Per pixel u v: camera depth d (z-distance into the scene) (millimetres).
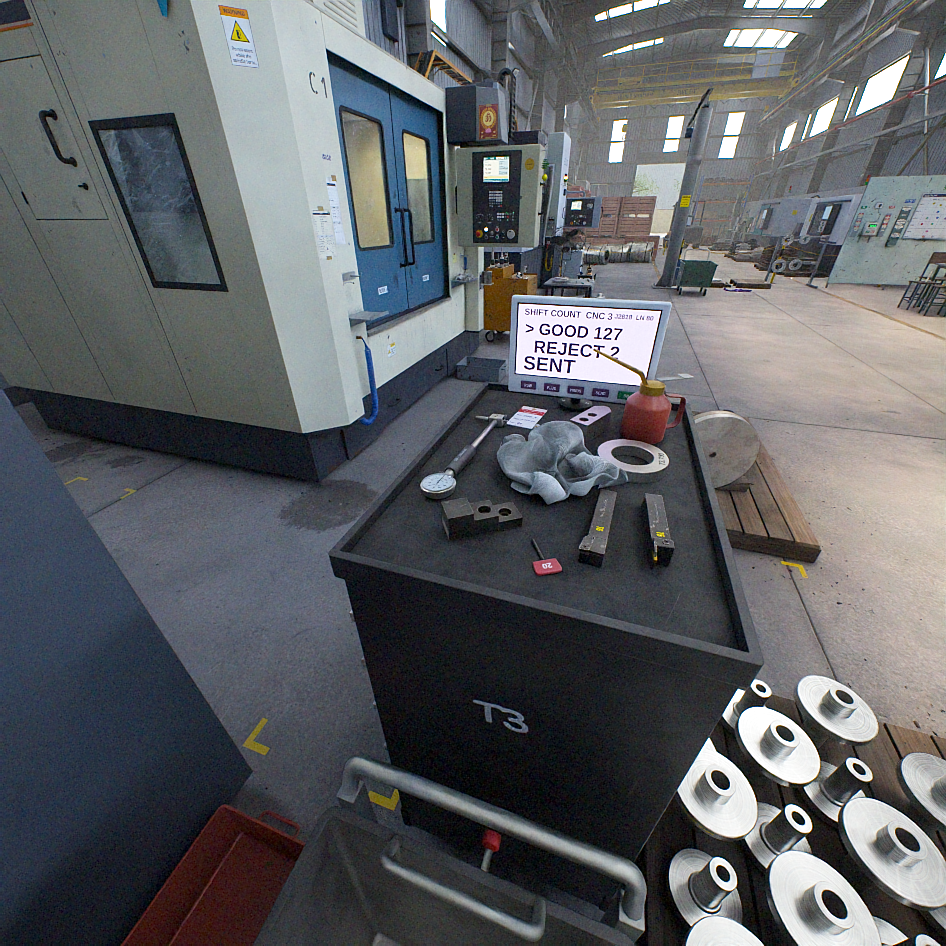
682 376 784
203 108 1529
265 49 1495
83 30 1522
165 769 893
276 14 1478
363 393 2673
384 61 2325
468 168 3249
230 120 1541
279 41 1507
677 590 493
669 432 856
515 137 8384
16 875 662
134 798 835
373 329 2680
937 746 1185
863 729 1058
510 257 7447
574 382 918
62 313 2346
